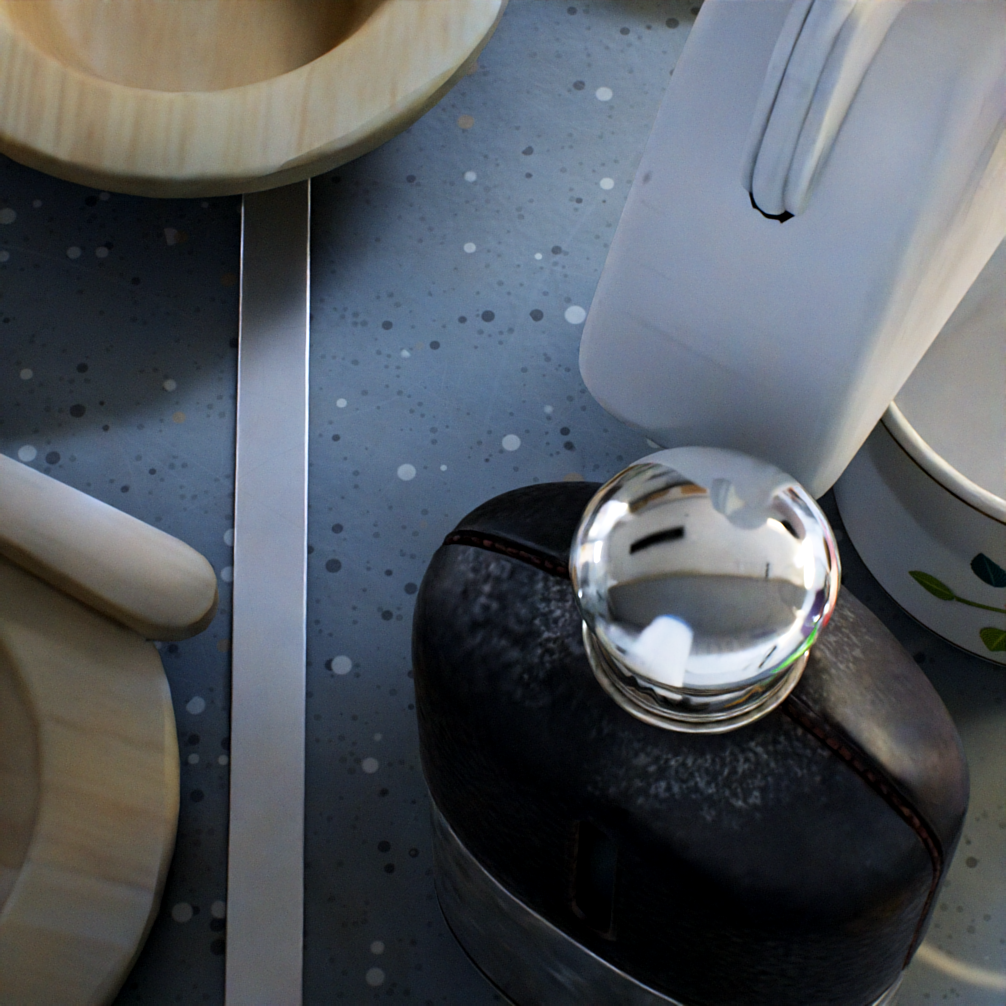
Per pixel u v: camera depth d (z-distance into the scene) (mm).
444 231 518
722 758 352
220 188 489
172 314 511
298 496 493
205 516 493
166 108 494
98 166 488
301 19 531
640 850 360
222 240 518
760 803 354
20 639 468
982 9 331
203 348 508
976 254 388
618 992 412
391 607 485
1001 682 478
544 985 432
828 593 337
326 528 491
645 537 335
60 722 461
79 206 521
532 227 518
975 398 496
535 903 400
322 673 479
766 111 325
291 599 484
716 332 354
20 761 466
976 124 332
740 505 336
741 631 331
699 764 352
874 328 345
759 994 384
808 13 317
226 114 493
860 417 361
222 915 460
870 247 338
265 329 508
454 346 507
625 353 363
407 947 458
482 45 503
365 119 492
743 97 337
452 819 404
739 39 334
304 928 459
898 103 330
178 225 519
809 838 354
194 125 492
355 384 504
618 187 522
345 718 476
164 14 532
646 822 356
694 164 343
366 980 455
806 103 321
